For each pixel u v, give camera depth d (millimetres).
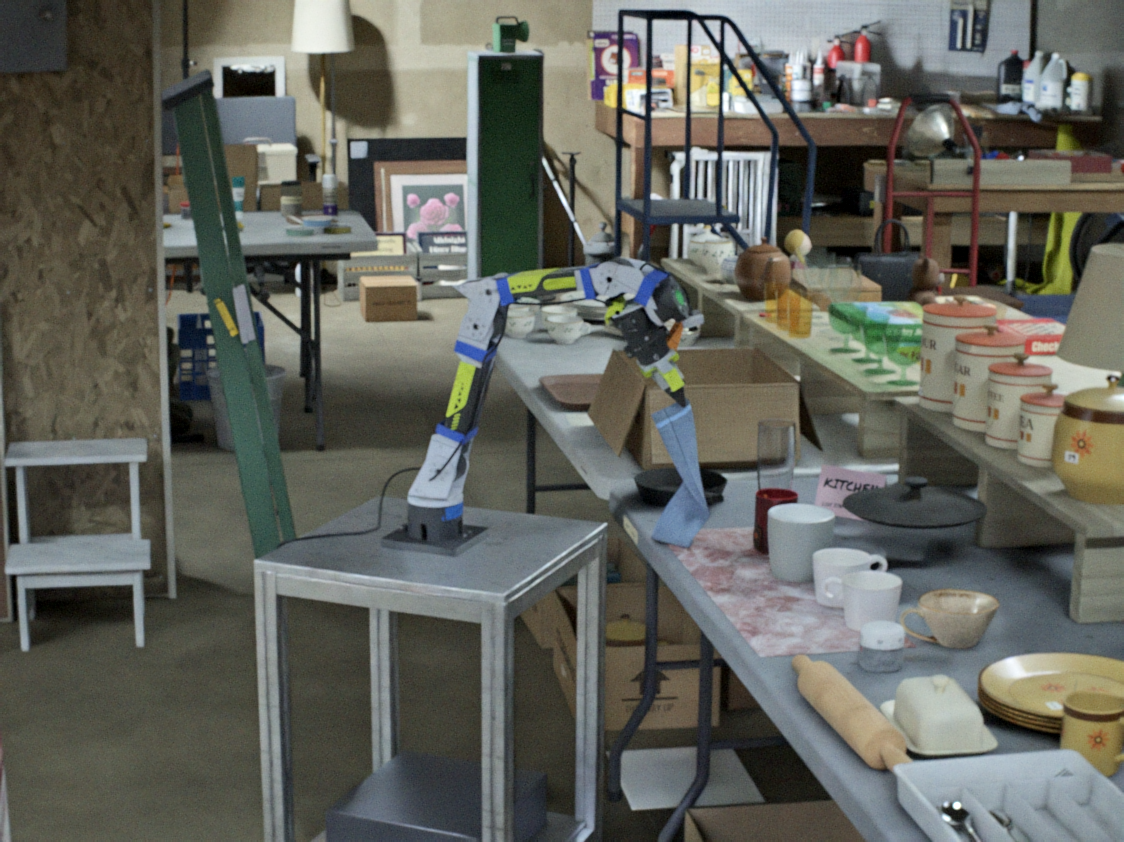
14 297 5353
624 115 10309
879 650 2920
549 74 10917
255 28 10579
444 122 10874
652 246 10333
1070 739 2548
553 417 4466
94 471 5498
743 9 11001
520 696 4926
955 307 3817
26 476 5357
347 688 4962
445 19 10749
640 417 4048
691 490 3479
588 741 3825
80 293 5383
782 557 3327
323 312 9865
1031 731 2707
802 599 3251
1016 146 10484
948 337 3783
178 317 8156
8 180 5281
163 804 4268
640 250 8373
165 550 5583
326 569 3461
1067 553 3505
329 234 7131
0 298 5346
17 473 5240
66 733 4638
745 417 4010
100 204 5340
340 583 3452
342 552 3558
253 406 5587
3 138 5253
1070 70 11441
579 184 11083
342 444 7330
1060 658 2876
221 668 5081
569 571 3605
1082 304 3765
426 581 3405
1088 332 3737
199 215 5462
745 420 4009
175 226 7332
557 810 4279
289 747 3597
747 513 3739
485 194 9572
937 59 11260
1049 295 8641
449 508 3574
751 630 3105
